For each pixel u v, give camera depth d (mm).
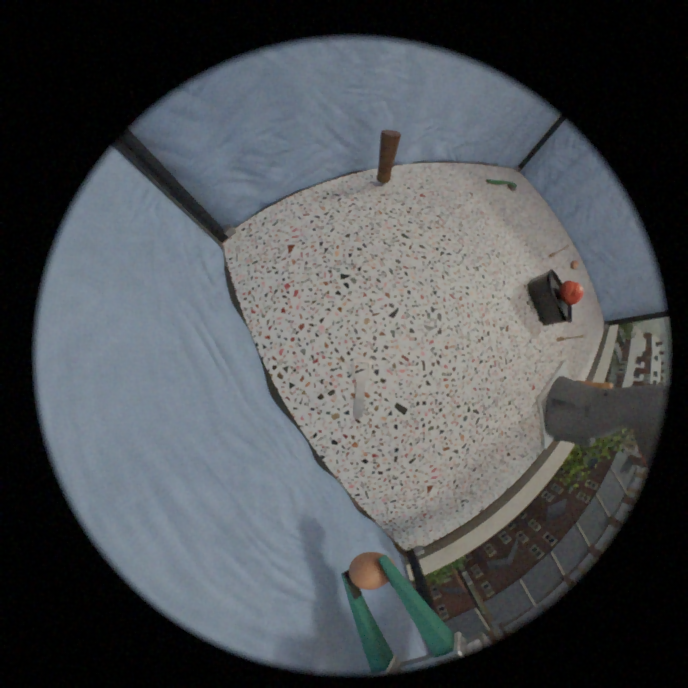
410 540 331
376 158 334
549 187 314
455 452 344
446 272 361
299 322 355
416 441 346
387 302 357
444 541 524
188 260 215
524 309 359
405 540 331
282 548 112
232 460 147
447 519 334
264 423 261
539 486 496
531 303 360
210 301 250
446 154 351
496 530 486
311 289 358
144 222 102
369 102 142
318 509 219
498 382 351
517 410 347
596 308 366
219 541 65
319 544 151
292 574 88
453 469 342
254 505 127
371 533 284
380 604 103
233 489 119
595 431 156
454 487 339
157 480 59
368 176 375
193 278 222
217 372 204
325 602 71
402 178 376
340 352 353
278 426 291
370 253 362
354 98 130
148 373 93
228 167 192
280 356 352
